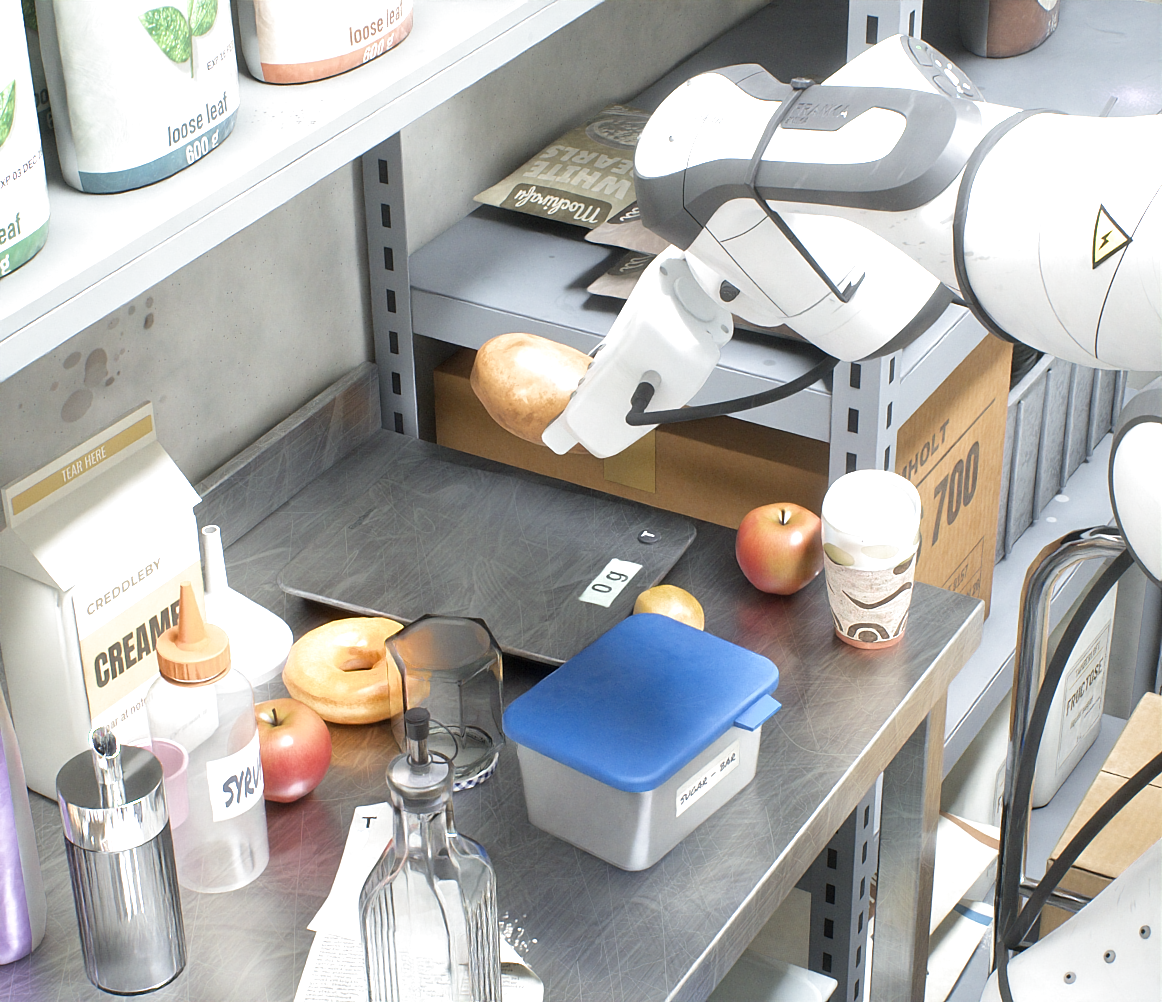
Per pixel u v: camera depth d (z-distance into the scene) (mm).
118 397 1807
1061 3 2544
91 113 1379
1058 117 1114
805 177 1174
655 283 1453
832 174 1158
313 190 1956
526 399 1500
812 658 1797
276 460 1961
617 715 1596
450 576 1855
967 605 1852
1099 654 2843
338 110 1508
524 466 2112
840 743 1712
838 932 2120
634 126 2194
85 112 1378
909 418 2045
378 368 2081
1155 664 2926
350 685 1718
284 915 1570
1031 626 1994
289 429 1968
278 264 1941
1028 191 1084
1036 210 1076
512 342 1513
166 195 1408
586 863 1608
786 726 1729
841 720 1734
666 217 1270
